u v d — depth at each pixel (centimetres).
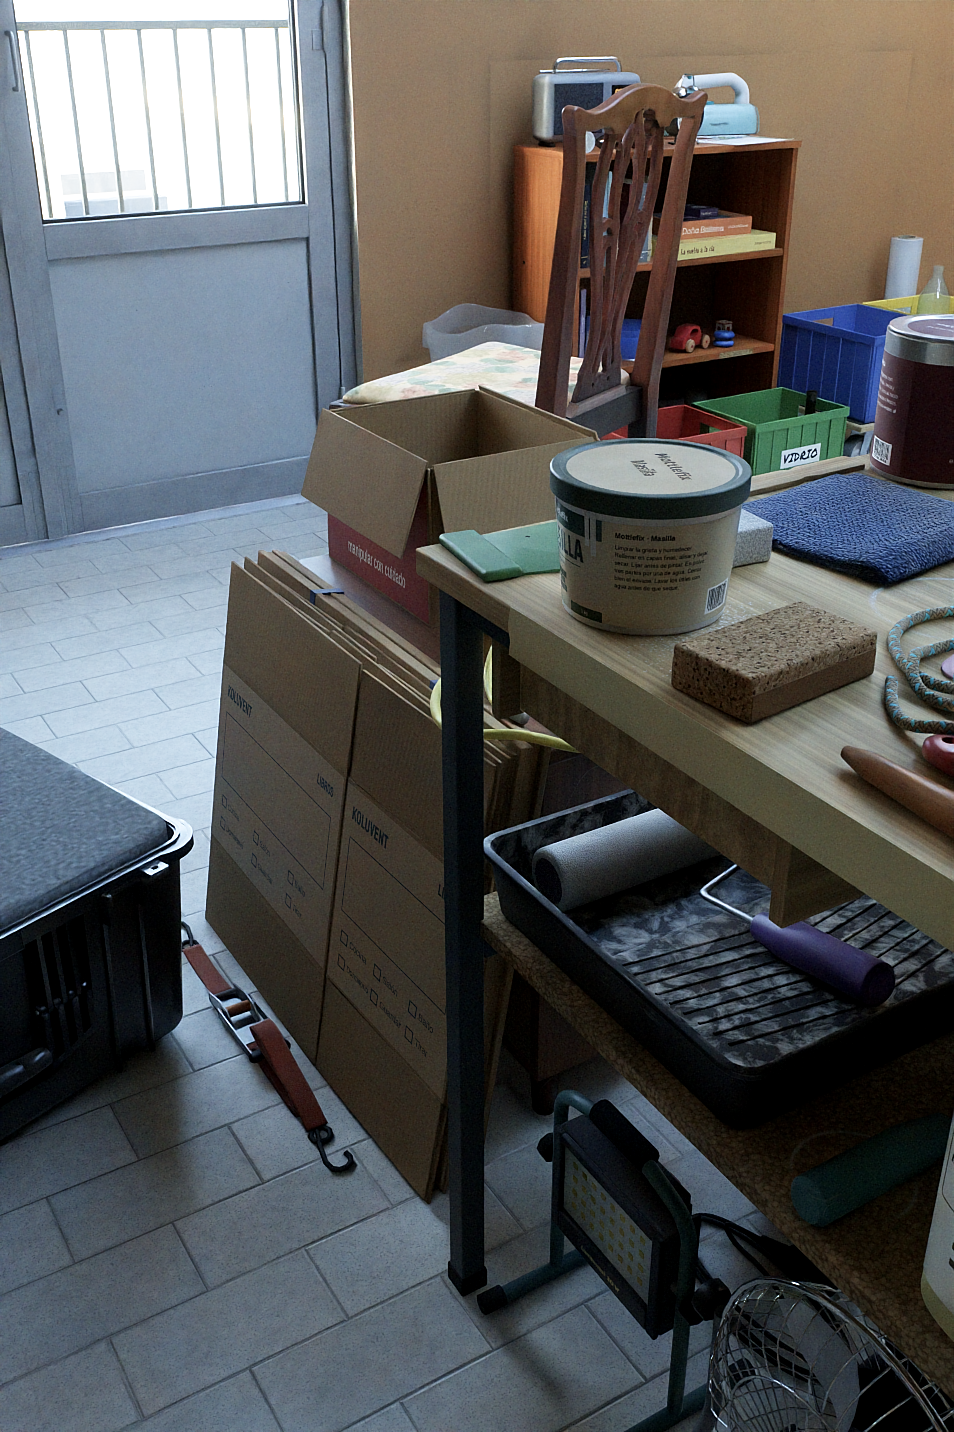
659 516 84.2
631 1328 131.2
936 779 72.8
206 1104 157.8
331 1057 158.5
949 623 90.9
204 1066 163.4
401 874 141.4
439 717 132.4
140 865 149.9
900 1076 99.3
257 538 322.7
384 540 152.4
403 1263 137.9
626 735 94.1
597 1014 105.3
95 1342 129.8
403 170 324.5
